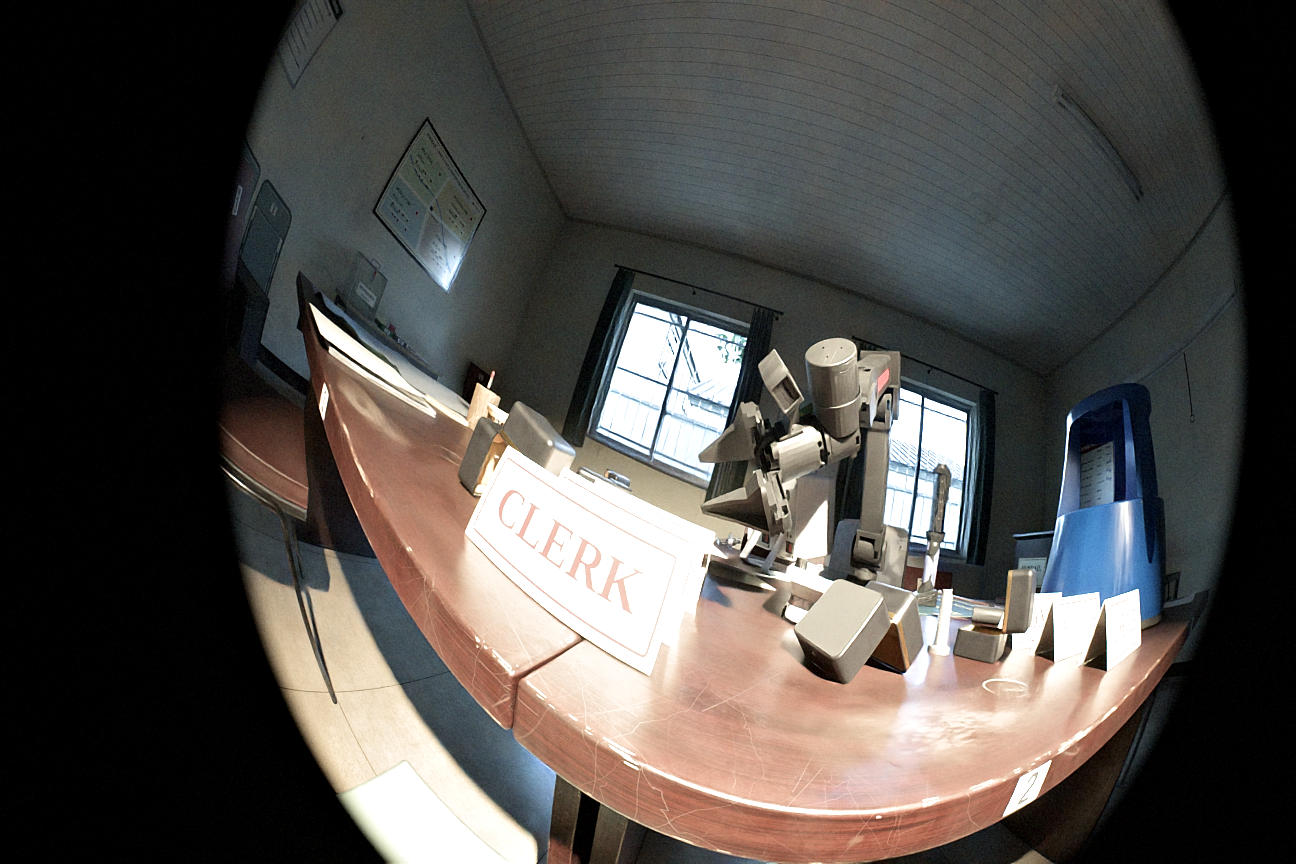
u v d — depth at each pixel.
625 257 3.759
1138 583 0.153
